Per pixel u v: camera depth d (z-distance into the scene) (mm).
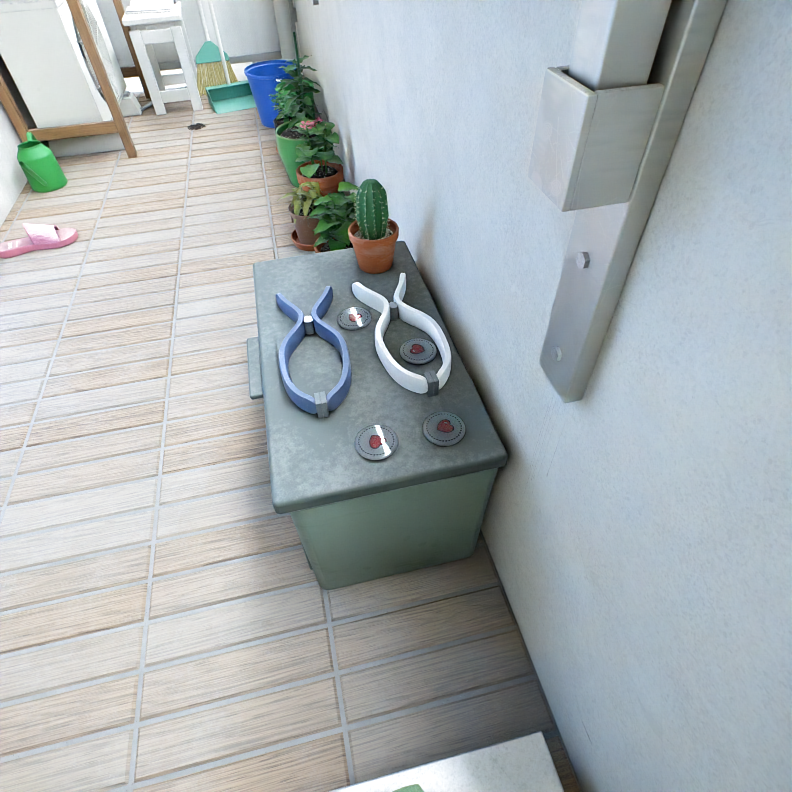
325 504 642
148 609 870
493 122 569
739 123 271
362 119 1359
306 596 872
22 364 1299
